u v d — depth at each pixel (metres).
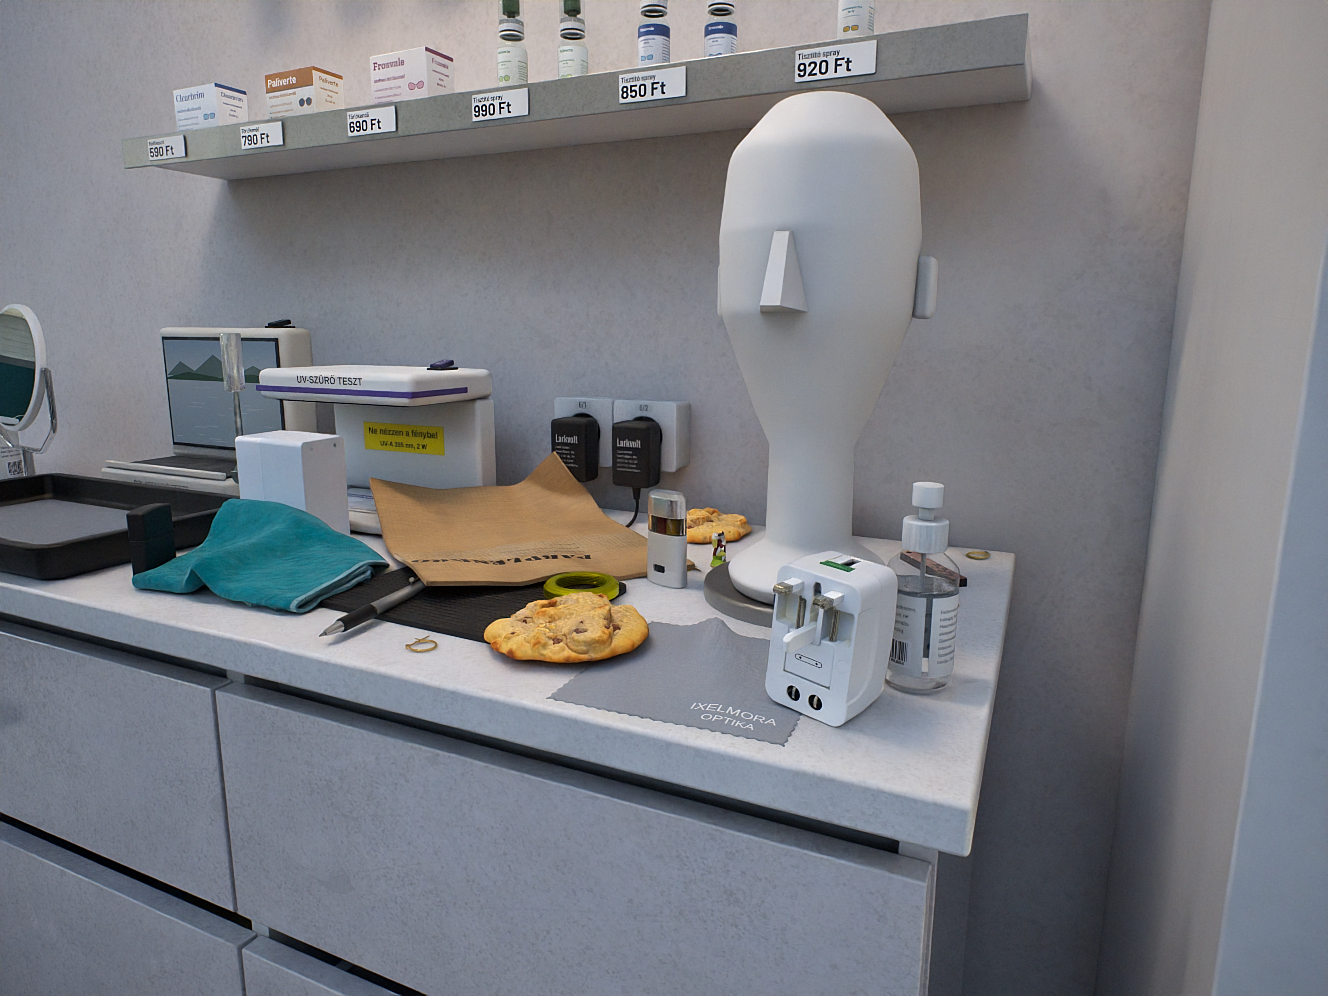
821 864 0.387
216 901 0.598
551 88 0.709
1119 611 0.713
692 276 0.825
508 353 0.933
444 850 0.491
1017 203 0.693
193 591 0.604
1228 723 0.372
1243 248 0.431
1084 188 0.671
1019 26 0.557
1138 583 0.703
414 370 0.809
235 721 0.554
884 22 0.713
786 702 0.420
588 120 0.751
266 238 1.059
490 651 0.495
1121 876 0.666
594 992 0.460
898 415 0.764
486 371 0.846
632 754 0.404
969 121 0.698
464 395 0.814
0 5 1.203
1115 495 0.699
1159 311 0.664
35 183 1.238
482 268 0.929
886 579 0.406
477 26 0.880
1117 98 0.652
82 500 0.887
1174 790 0.482
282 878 0.561
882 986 0.384
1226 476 0.422
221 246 1.095
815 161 0.475
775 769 0.372
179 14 1.058
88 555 0.643
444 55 0.823
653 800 0.431
